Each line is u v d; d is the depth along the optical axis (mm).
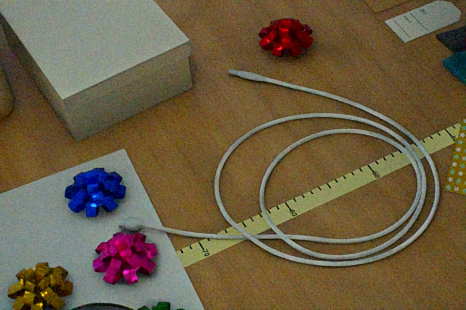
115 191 1098
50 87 1146
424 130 1144
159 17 1190
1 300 1036
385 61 1221
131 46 1162
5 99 1187
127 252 1027
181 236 1075
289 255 1042
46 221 1100
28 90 1238
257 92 1204
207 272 1042
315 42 1252
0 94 1178
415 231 1054
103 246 1051
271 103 1190
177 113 1192
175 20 1299
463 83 1187
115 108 1172
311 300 1010
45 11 1216
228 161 1137
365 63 1221
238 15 1296
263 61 1237
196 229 1079
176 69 1184
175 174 1131
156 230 1080
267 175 1114
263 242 1061
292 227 1071
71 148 1169
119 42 1168
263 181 1108
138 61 1144
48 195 1123
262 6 1304
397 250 1036
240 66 1235
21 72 1260
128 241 1035
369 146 1135
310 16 1284
